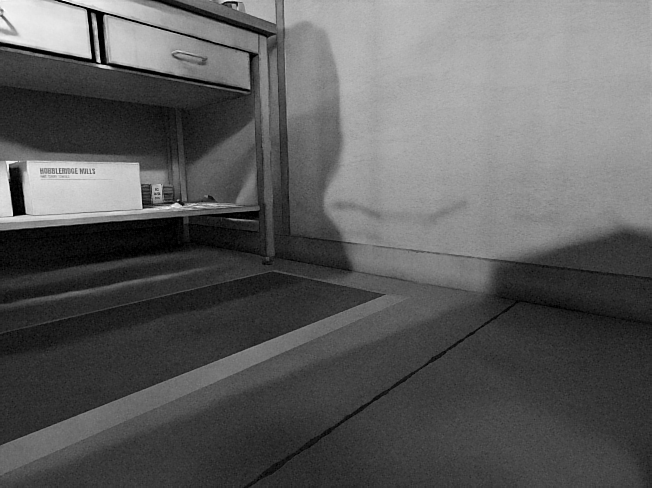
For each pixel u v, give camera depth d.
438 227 1.152
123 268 1.486
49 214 1.160
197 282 1.263
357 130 1.298
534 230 0.983
